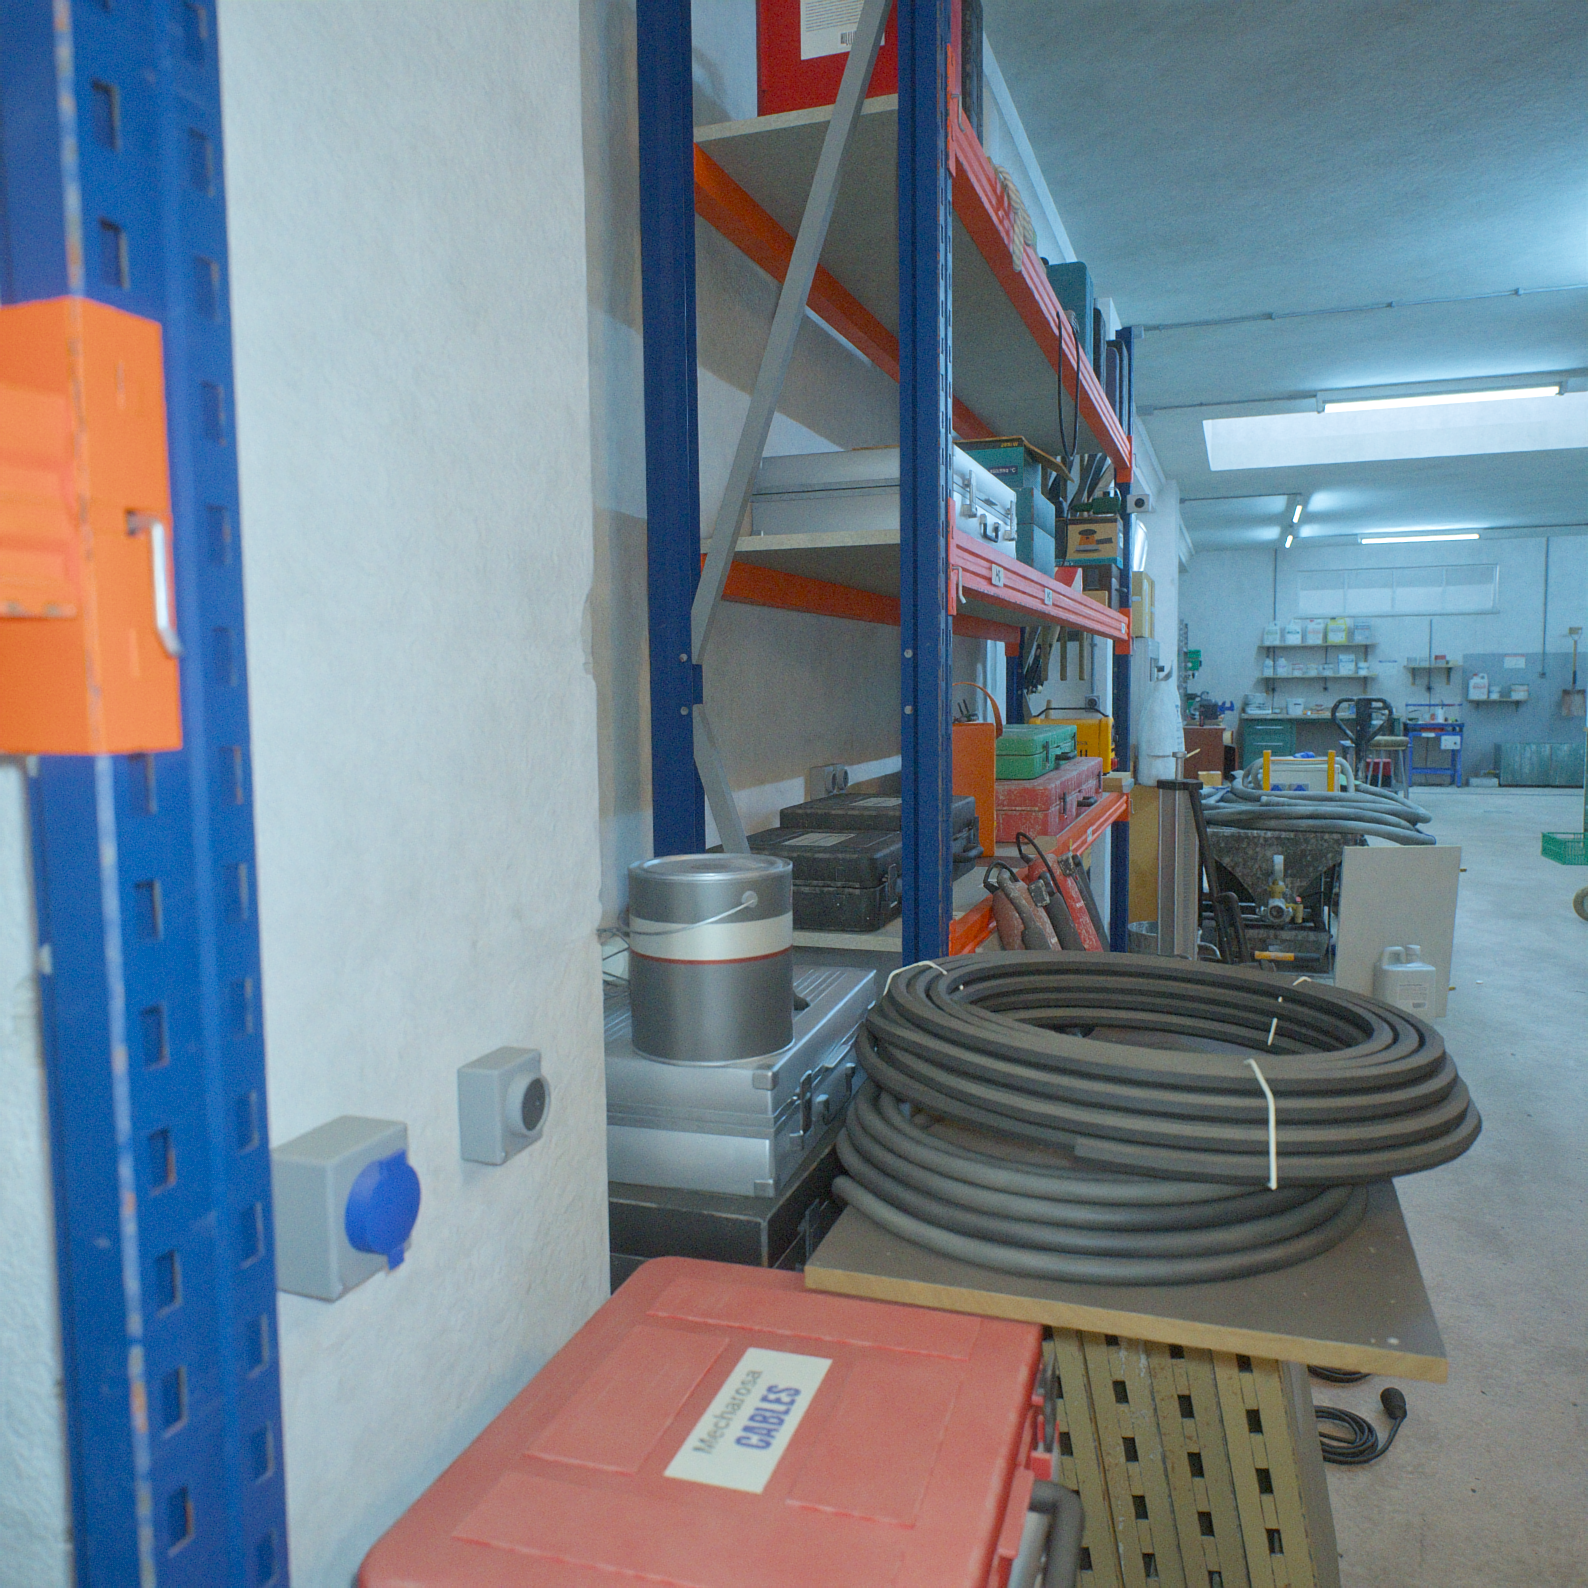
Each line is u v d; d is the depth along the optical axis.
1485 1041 4.476
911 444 1.794
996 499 2.270
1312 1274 0.944
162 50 0.503
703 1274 1.002
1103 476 5.151
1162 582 10.358
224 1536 0.550
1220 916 2.859
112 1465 0.507
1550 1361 2.381
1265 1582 1.289
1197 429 8.218
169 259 0.510
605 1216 1.209
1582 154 3.953
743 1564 0.667
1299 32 3.187
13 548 0.451
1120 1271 0.924
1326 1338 0.854
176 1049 0.515
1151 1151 0.922
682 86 1.906
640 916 1.273
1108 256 4.852
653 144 1.866
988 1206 0.974
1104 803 4.015
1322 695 15.747
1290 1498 1.274
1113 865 4.741
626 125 2.010
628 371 2.030
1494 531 14.176
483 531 0.998
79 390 0.464
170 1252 0.568
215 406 0.545
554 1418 0.803
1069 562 4.497
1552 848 8.854
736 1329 0.916
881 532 1.888
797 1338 0.902
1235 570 15.964
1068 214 4.411
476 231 0.983
